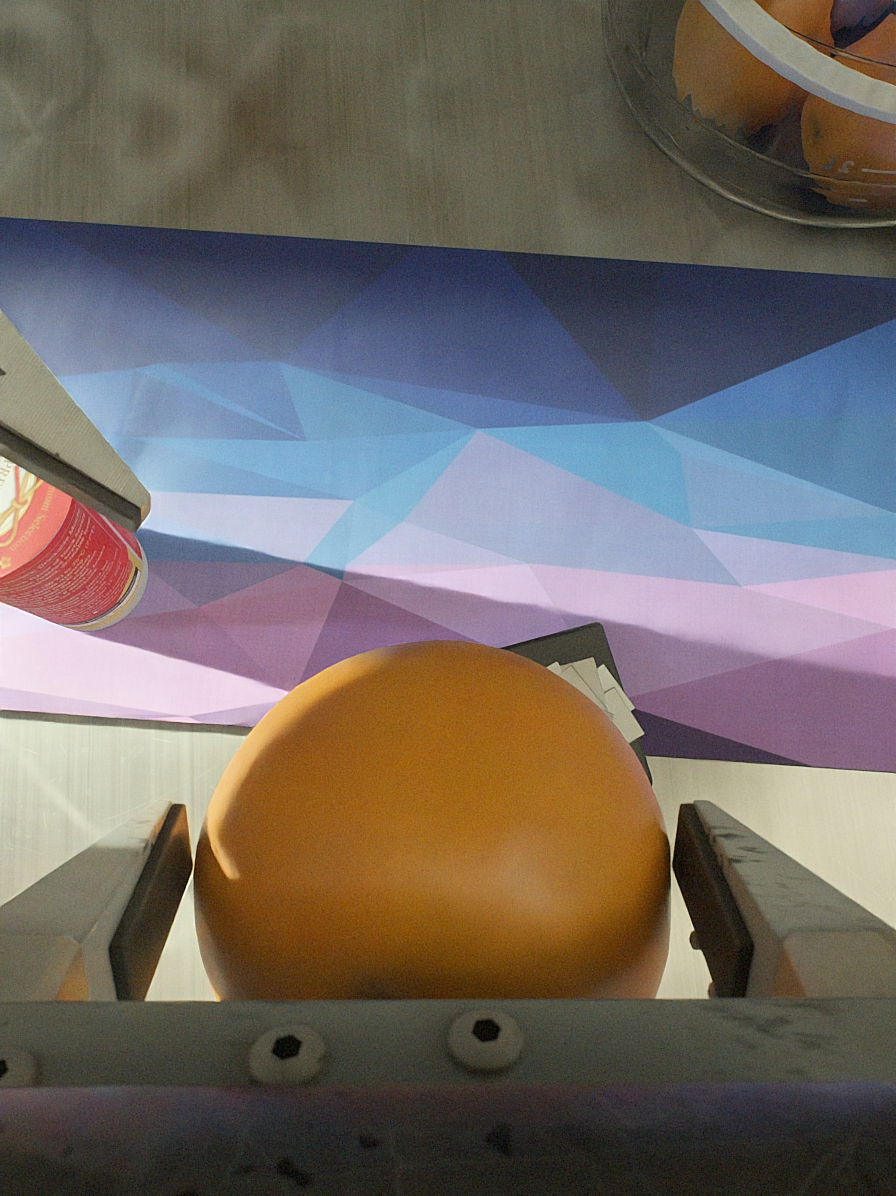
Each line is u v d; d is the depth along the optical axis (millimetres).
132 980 107
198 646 391
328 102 461
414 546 403
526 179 452
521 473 411
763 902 106
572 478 411
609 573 401
